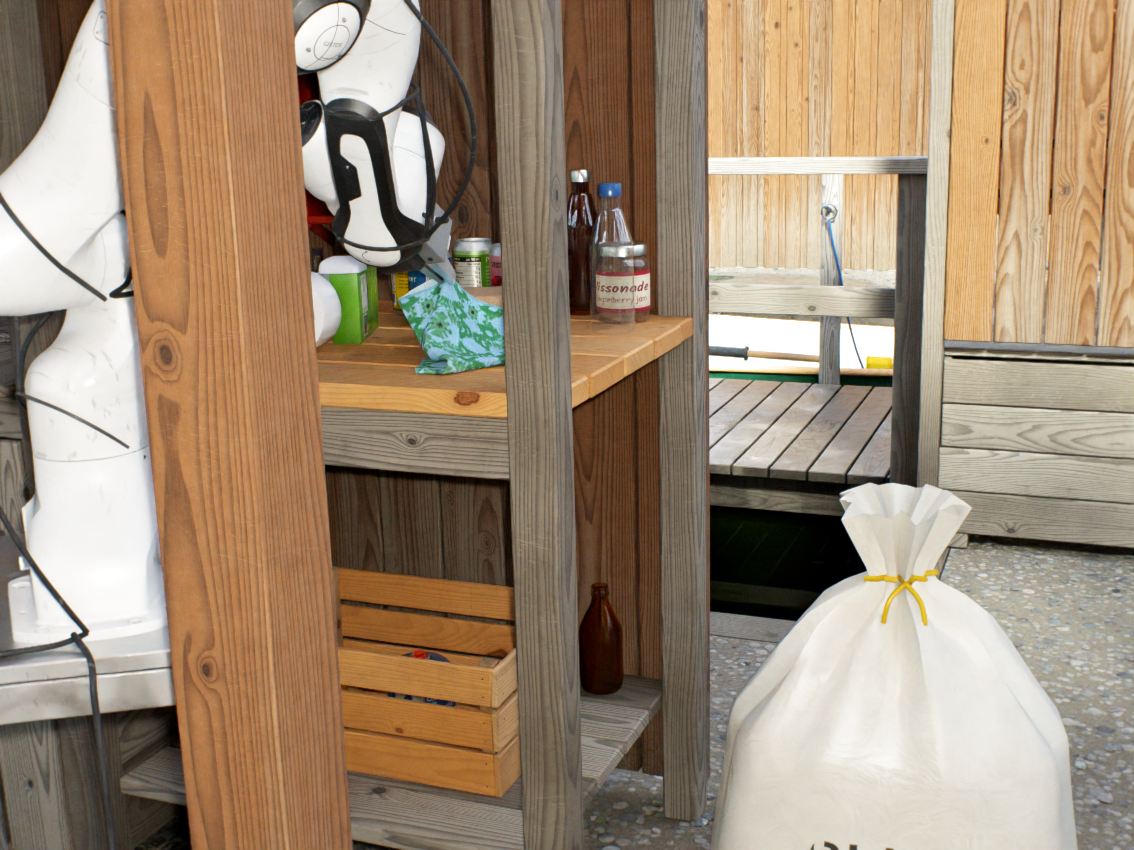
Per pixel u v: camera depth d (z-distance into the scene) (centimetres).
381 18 124.4
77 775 197.1
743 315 765.1
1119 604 315.6
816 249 896.9
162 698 119.8
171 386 94.1
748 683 160.1
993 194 330.7
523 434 157.6
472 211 222.6
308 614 100.6
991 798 144.0
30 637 121.0
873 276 859.6
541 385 155.3
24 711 117.4
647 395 218.7
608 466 224.1
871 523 147.6
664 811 228.3
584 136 212.6
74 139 115.0
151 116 89.7
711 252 923.0
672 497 214.6
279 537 96.4
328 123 133.7
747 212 908.1
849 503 150.2
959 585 330.6
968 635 148.8
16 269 118.3
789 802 149.4
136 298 93.5
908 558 147.7
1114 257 323.9
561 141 152.6
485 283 212.6
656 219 211.4
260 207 91.7
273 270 93.6
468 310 182.0
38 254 118.7
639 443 221.1
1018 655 153.0
